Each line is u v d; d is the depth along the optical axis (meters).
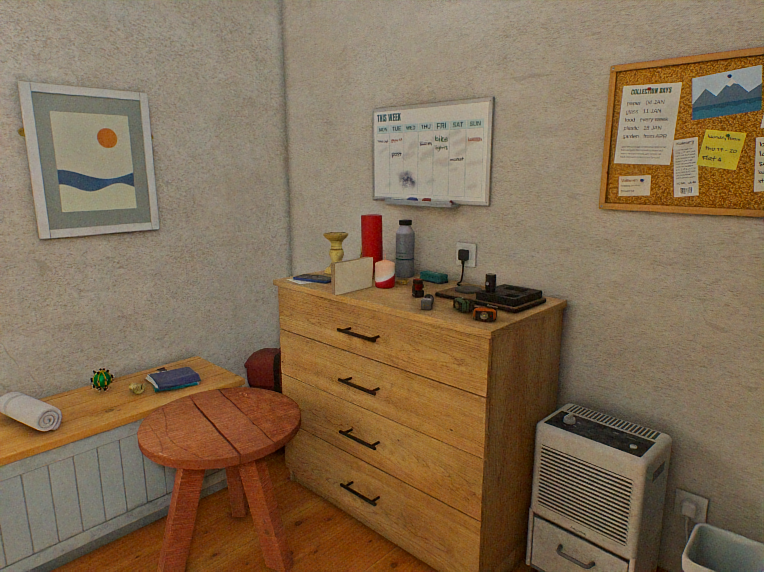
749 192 1.330
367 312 1.699
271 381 2.340
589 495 1.498
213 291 2.397
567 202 1.664
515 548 1.708
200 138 2.248
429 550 1.675
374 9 2.071
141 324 2.180
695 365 1.486
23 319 1.872
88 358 2.049
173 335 2.288
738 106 1.317
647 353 1.570
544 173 1.701
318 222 2.501
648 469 1.388
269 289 2.618
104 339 2.082
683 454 1.545
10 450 1.573
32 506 1.624
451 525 1.593
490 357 1.417
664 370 1.545
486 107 1.792
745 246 1.362
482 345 1.414
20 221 1.823
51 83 1.831
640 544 1.441
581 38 1.558
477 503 1.511
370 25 2.098
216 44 2.239
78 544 1.737
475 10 1.777
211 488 2.109
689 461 1.537
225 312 2.457
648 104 1.455
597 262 1.629
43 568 1.695
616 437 1.499
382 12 2.047
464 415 1.493
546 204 1.713
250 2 2.323
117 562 1.749
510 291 1.636
